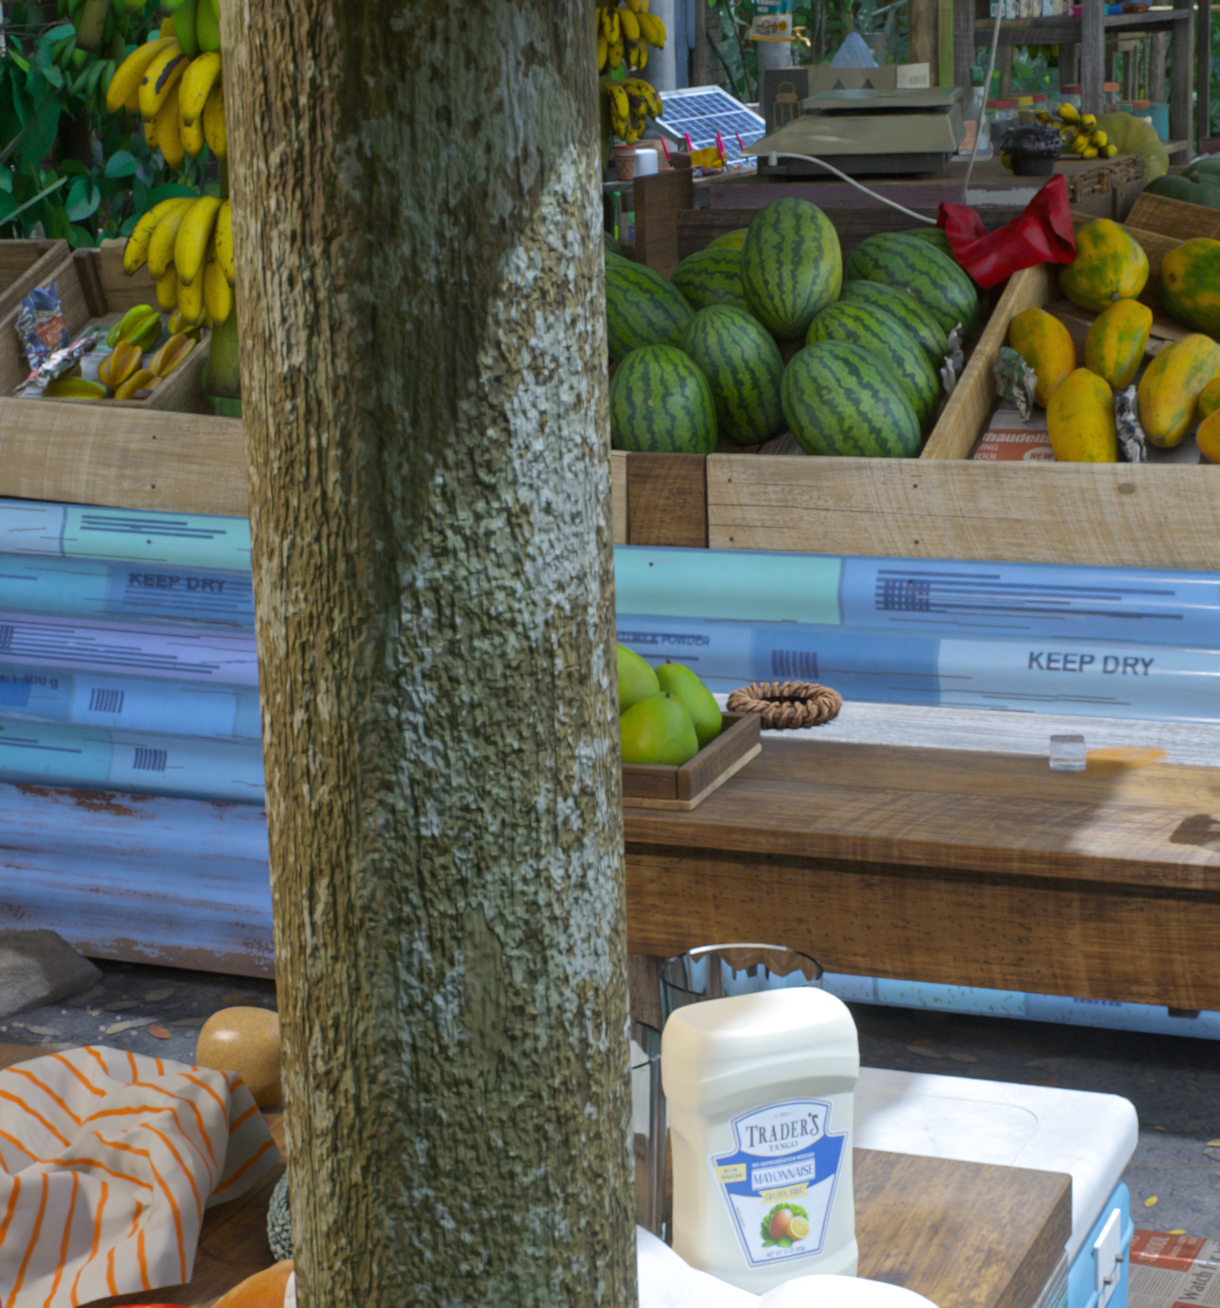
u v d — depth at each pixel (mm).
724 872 2437
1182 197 5027
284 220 585
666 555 3986
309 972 623
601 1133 635
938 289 4236
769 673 3947
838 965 2416
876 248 4274
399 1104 618
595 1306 641
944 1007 3913
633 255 4886
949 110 4723
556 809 611
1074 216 4515
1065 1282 1283
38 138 7377
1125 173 5121
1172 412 3886
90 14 4679
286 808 621
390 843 605
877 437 3879
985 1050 3920
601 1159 636
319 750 608
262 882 4258
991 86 15410
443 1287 625
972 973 2373
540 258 587
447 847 603
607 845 628
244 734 4271
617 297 4289
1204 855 2264
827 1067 1062
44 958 4216
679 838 2408
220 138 4009
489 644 596
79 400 4349
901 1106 1894
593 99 600
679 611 3992
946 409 3968
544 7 579
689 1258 1073
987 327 4149
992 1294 1162
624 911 640
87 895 4362
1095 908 2321
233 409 4255
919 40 7681
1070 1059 3877
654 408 3977
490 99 574
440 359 582
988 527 3813
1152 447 3954
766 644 3939
